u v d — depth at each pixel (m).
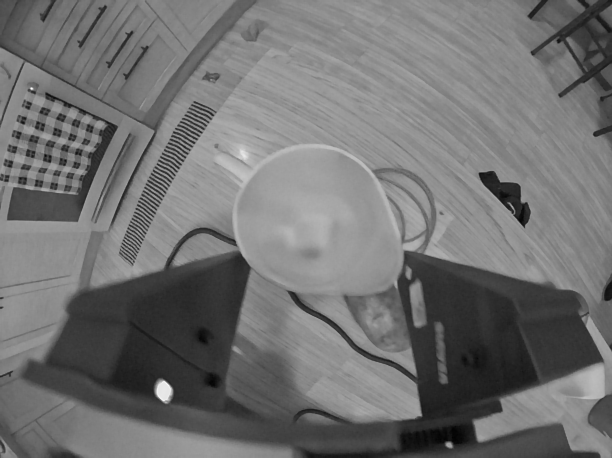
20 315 0.795
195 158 0.240
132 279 0.057
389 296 0.201
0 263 0.602
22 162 0.480
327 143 0.229
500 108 0.950
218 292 0.087
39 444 0.632
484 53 0.894
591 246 1.011
